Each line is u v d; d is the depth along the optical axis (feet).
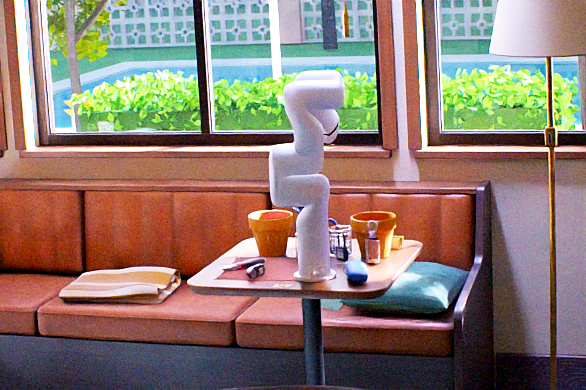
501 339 16.847
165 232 17.324
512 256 16.592
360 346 15.255
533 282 16.577
